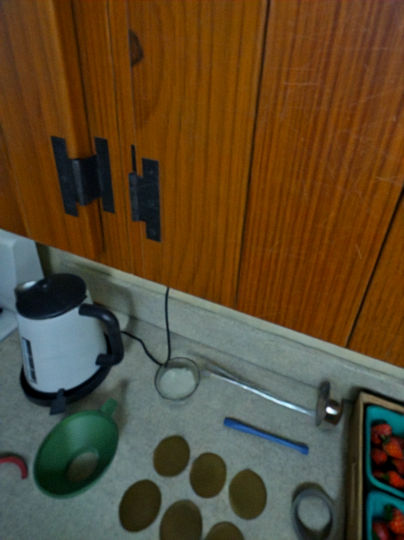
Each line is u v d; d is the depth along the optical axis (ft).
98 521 1.609
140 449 1.903
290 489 1.806
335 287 0.741
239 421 2.100
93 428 1.863
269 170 0.674
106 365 2.152
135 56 0.669
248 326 2.391
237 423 2.051
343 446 2.030
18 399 2.080
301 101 0.595
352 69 0.545
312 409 2.218
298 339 2.311
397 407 2.015
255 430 2.029
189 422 2.063
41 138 0.858
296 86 0.587
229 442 1.985
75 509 1.640
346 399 2.306
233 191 0.725
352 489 1.741
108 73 0.778
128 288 2.621
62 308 1.880
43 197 0.957
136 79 0.690
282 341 2.302
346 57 0.541
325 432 2.093
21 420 1.974
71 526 1.583
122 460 1.846
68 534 1.557
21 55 0.766
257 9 0.556
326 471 1.901
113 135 0.851
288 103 0.604
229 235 0.781
